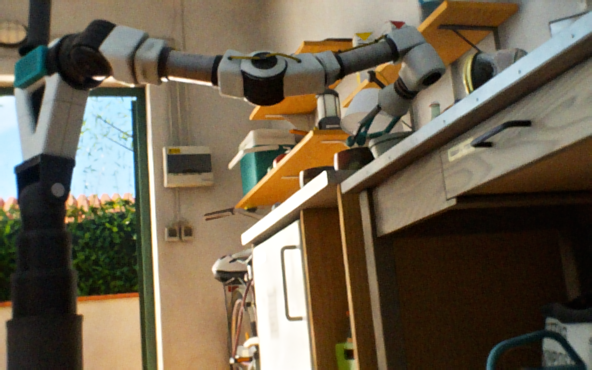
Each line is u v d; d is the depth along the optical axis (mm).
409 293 1740
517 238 1857
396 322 1598
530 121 1083
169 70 1671
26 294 1650
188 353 4162
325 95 3015
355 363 1681
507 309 1802
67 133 1770
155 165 4367
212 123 4528
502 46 2176
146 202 4474
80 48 1673
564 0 1905
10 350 1632
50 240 1695
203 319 4230
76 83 1767
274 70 1615
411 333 1718
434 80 1743
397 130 2392
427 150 1377
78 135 1790
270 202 4115
